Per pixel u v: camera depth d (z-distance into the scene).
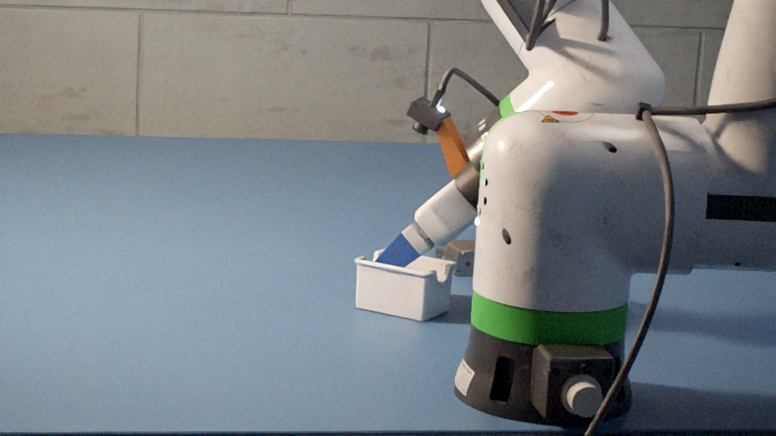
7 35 2.840
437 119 1.879
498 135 1.602
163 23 2.885
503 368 1.623
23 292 1.909
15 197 2.332
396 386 1.679
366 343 1.804
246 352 1.753
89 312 1.852
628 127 1.599
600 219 1.573
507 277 1.598
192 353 1.740
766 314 1.994
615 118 1.612
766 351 1.857
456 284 2.042
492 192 1.601
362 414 1.598
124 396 1.608
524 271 1.588
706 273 2.156
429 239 1.882
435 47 2.982
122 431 1.521
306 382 1.675
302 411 1.596
